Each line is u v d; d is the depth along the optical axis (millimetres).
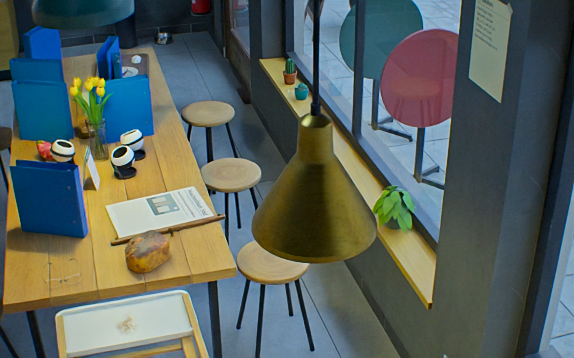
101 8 2710
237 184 3961
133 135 3522
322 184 1389
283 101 4937
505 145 2351
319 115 1375
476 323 2704
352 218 1411
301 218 1390
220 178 4020
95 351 2490
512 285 2590
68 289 2742
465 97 2562
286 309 3823
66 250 2952
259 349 3450
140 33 7224
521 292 2619
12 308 2680
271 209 1430
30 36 4242
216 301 3073
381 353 3538
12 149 3685
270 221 1425
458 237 2760
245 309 3825
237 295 3921
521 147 2322
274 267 3351
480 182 2543
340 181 1406
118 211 3178
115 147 3690
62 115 3655
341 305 3845
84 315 2647
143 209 3189
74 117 3988
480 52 2416
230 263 2878
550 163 2384
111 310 2672
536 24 2133
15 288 2743
